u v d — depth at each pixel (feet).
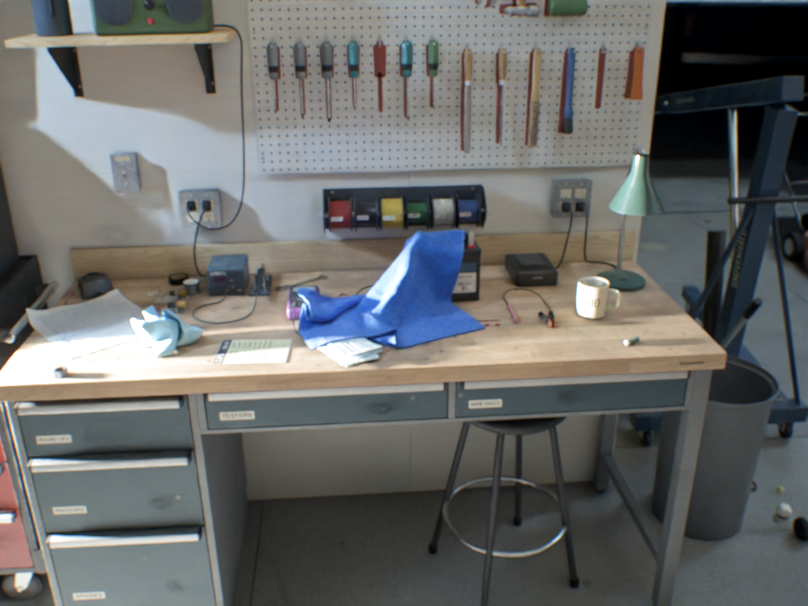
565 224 8.326
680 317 7.101
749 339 13.370
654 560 8.414
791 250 16.667
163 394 6.165
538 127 7.650
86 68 7.312
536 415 6.661
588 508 9.242
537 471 9.564
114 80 7.376
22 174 7.648
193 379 6.133
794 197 8.851
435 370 6.278
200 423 6.425
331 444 9.168
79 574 6.933
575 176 8.125
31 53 7.217
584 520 9.041
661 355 6.413
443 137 7.786
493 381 6.392
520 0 7.177
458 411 6.581
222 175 7.819
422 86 7.573
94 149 7.613
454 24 7.370
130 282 7.984
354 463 9.299
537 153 7.928
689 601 7.857
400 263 7.134
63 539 6.685
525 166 7.972
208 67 7.341
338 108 7.590
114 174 7.582
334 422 6.525
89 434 6.381
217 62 7.391
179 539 6.755
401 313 7.015
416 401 6.510
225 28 7.277
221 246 8.041
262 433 9.033
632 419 10.318
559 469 7.590
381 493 9.541
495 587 8.074
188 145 7.675
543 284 7.790
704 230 18.880
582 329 6.883
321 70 7.434
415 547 8.645
